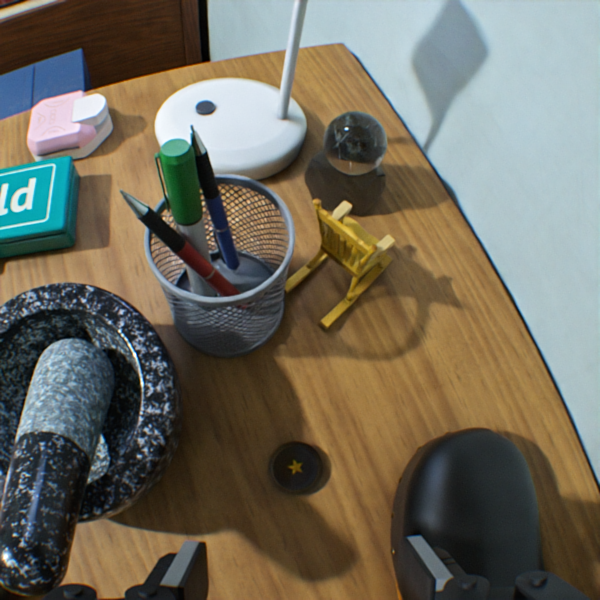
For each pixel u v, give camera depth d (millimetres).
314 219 366
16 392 246
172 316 306
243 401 294
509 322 340
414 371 315
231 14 963
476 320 338
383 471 281
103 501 194
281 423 290
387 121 428
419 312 337
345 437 290
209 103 370
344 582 245
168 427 217
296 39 299
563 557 255
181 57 1317
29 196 316
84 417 203
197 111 366
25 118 394
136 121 399
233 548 250
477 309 343
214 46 1248
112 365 269
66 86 908
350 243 272
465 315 339
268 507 264
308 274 340
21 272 319
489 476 235
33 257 326
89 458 193
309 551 253
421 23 363
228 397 295
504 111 310
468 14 304
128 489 199
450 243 369
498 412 305
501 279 377
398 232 368
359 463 282
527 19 251
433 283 349
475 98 336
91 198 356
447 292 347
